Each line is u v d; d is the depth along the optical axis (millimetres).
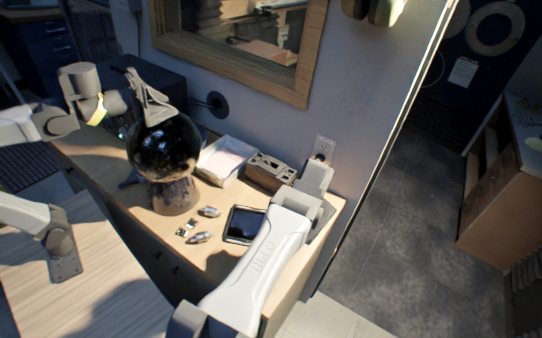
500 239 1745
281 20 2103
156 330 603
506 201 1598
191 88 1075
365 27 626
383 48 631
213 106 1039
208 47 939
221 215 803
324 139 859
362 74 693
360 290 1633
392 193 2323
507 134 2380
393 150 2807
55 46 2240
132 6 944
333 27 667
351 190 917
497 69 2353
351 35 654
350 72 708
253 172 904
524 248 1680
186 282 907
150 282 686
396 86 663
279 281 693
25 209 553
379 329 1467
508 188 1552
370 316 1516
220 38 1588
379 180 2423
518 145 1601
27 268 648
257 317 262
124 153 946
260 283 292
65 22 2222
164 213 778
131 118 849
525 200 1529
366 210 2136
